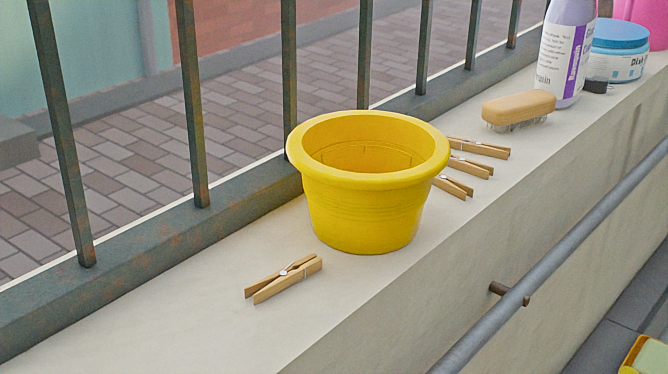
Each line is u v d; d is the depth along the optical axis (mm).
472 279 720
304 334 524
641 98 995
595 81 934
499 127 830
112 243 568
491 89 948
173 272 586
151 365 494
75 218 517
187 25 537
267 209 663
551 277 939
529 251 833
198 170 597
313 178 567
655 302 1303
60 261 597
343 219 592
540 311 951
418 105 822
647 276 1370
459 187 706
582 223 860
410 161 654
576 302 1089
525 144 806
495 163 765
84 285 524
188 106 571
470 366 802
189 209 615
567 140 817
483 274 740
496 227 725
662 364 1120
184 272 587
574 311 1097
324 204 591
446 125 846
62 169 501
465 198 693
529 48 1009
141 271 564
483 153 779
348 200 576
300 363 511
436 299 665
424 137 635
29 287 518
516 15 975
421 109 826
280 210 673
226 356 503
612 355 1180
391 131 661
